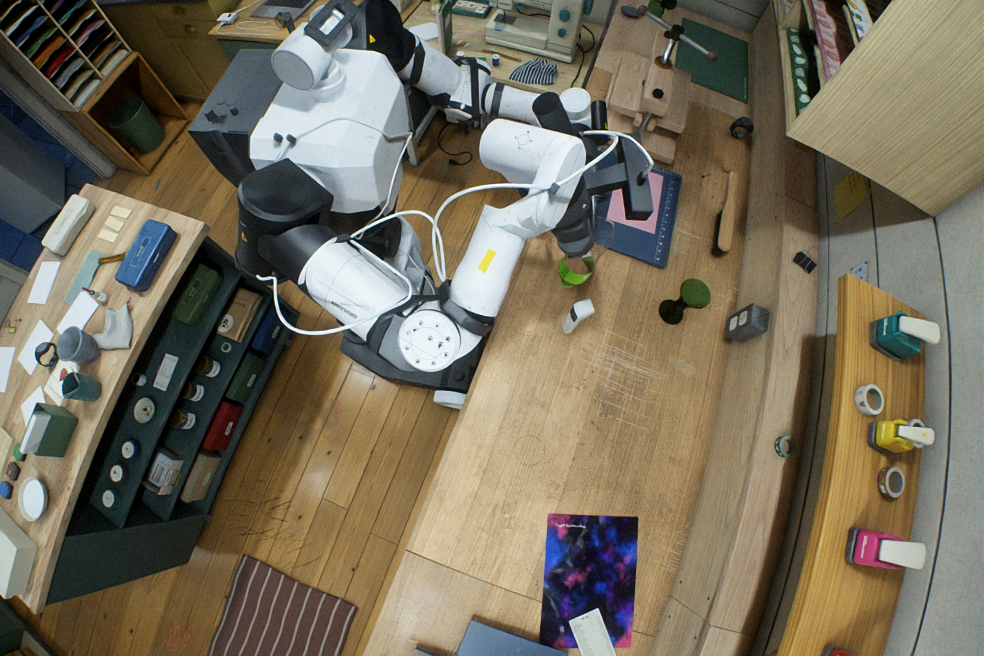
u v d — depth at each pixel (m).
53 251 1.012
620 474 0.850
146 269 0.981
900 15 0.279
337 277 0.477
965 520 0.310
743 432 0.754
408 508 1.664
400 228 0.961
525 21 1.414
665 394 0.900
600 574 0.788
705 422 0.880
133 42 1.878
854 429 0.424
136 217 1.088
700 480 0.842
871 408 0.416
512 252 0.465
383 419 1.775
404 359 0.489
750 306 0.812
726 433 0.817
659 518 0.820
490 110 0.824
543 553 0.804
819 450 0.628
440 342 0.466
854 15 0.367
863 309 0.472
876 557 0.338
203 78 2.106
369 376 1.833
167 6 1.558
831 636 0.351
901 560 0.316
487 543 0.812
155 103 2.228
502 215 0.443
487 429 0.881
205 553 1.592
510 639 0.733
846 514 0.394
